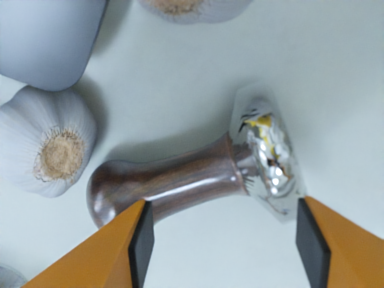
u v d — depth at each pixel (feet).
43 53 0.446
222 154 0.494
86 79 0.585
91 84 0.588
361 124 0.535
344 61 0.490
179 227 0.721
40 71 0.460
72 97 0.538
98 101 0.602
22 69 0.463
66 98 0.533
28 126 0.501
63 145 0.524
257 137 0.422
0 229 0.821
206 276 0.784
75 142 0.525
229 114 0.574
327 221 0.286
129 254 0.317
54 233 0.796
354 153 0.564
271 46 0.503
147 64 0.554
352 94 0.513
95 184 0.579
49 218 0.773
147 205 0.392
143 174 0.558
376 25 0.462
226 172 0.492
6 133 0.513
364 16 0.458
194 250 0.748
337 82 0.509
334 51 0.486
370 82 0.499
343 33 0.471
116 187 0.562
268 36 0.496
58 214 0.762
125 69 0.564
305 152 0.583
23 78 0.469
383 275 0.205
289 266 0.725
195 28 0.511
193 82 0.556
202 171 0.511
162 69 0.554
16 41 0.444
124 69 0.565
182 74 0.552
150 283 0.829
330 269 0.262
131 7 0.512
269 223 0.676
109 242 0.310
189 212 0.696
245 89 0.466
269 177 0.421
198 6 0.381
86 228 0.770
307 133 0.564
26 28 0.432
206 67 0.540
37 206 0.760
